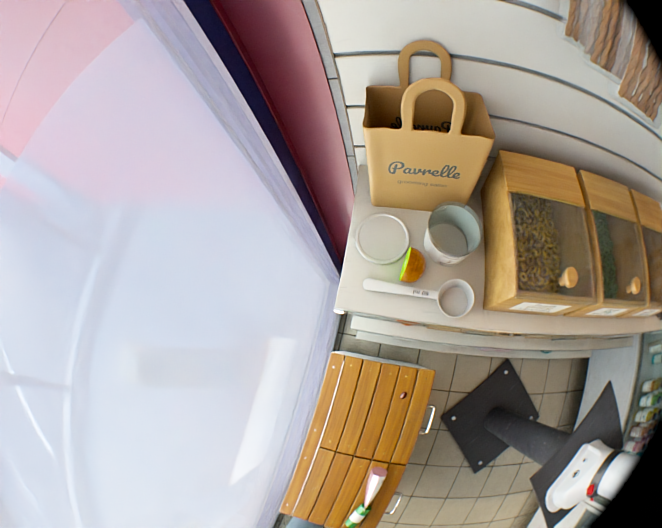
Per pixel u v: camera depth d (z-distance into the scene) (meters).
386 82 0.314
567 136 0.216
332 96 0.395
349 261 0.444
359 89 0.343
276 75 0.377
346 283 0.430
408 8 0.195
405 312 0.375
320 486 0.622
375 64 0.291
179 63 0.280
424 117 0.341
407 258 0.370
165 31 0.225
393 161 0.337
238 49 0.322
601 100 0.115
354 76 0.323
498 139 0.312
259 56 0.346
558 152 0.252
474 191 0.401
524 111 0.237
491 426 0.686
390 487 0.542
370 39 0.257
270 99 0.428
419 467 0.810
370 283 0.409
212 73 0.299
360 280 0.424
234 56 0.319
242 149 0.446
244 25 0.293
